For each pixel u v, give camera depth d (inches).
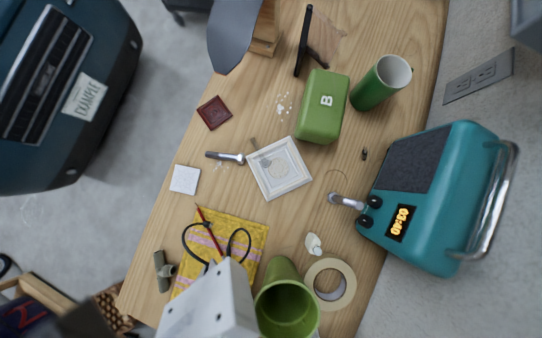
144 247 12.88
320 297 11.35
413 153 9.28
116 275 47.30
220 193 13.06
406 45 13.69
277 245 12.52
